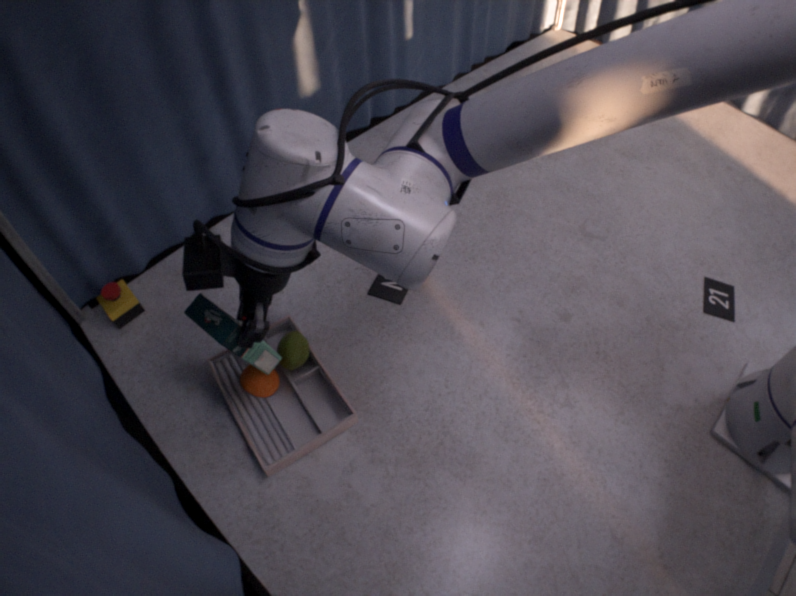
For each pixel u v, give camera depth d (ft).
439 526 2.452
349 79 4.057
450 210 1.692
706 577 2.194
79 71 2.431
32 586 0.667
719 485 2.483
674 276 3.384
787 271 3.392
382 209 1.600
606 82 1.341
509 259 3.507
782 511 2.351
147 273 3.516
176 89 2.940
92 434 1.877
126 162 2.995
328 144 1.617
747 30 1.054
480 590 2.253
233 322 2.242
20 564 0.679
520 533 2.412
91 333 3.207
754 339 3.043
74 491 1.162
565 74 1.428
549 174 4.057
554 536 2.393
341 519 2.484
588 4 5.337
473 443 2.716
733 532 2.318
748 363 2.880
